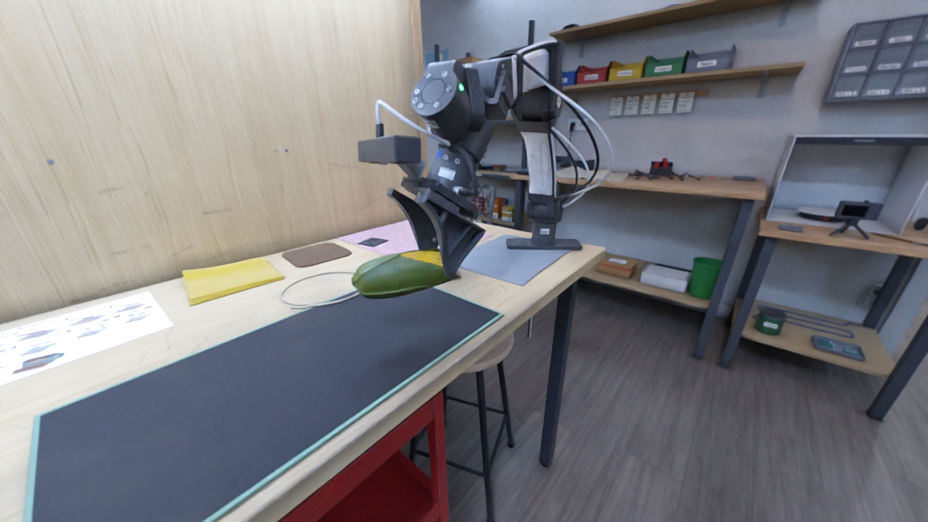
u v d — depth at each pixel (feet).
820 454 3.999
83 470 0.981
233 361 1.460
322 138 2.958
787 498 3.526
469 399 4.947
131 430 1.117
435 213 1.218
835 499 3.504
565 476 3.809
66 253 1.958
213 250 2.532
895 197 4.660
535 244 2.836
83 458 1.019
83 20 1.795
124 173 2.064
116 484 0.941
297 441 1.071
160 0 1.997
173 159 2.226
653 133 6.841
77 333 1.708
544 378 5.347
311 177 2.969
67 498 0.904
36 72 1.720
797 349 4.905
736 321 5.203
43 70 1.735
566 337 3.158
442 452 2.079
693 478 3.757
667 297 5.895
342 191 3.234
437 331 1.662
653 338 6.334
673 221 7.092
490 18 8.385
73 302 2.029
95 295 2.097
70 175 1.897
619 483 3.721
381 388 1.292
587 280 8.798
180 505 0.885
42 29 1.701
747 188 4.941
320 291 2.142
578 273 2.460
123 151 2.037
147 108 2.071
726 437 4.254
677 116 6.489
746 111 5.817
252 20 2.365
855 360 4.645
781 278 6.197
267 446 1.054
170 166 2.223
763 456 3.993
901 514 3.346
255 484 0.938
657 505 3.491
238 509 0.887
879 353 4.779
